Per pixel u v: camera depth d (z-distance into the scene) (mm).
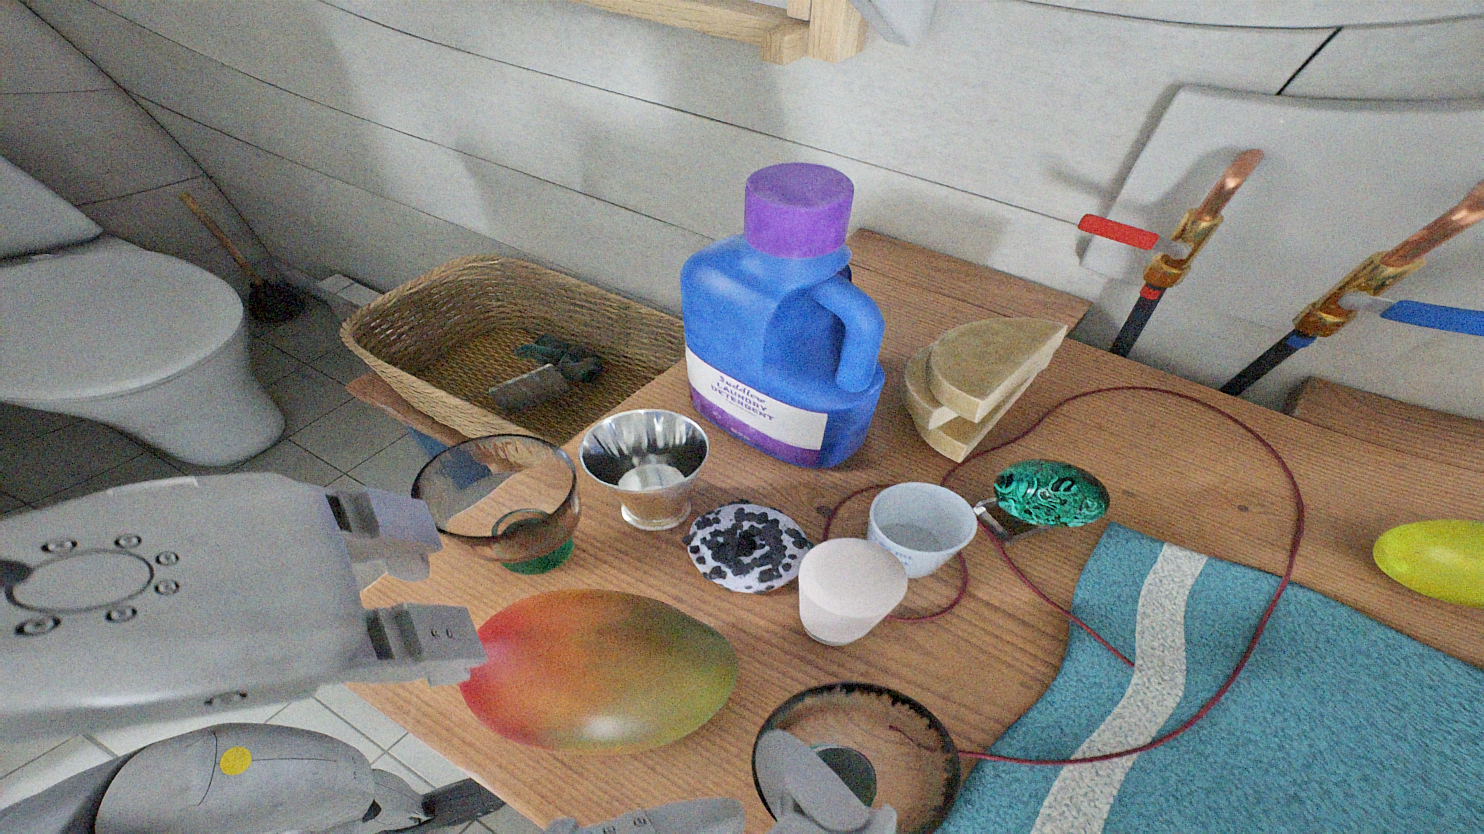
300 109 1278
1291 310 614
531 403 1113
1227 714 451
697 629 415
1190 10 514
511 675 380
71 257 1429
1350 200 533
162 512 205
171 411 1354
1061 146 627
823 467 576
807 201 392
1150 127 577
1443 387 626
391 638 235
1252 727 447
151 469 1617
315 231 1692
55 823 576
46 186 1461
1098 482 483
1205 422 625
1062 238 700
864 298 441
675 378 651
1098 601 502
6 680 173
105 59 1534
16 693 173
